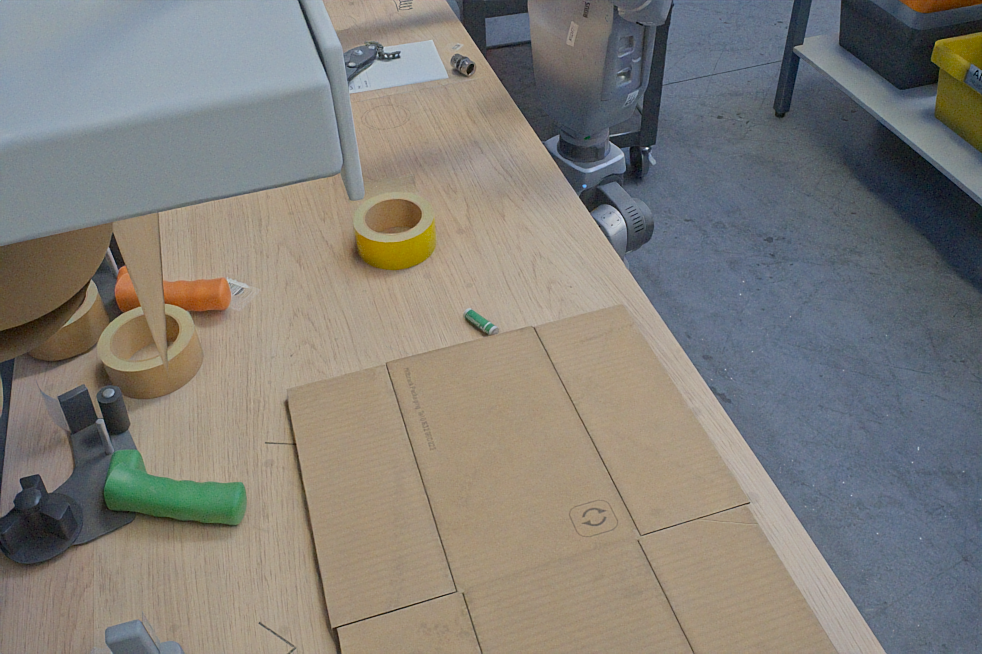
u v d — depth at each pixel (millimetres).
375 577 820
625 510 860
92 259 441
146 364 995
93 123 126
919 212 2609
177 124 129
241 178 138
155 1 155
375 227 1217
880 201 2657
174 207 138
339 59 139
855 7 2658
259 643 794
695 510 856
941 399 2085
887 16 2532
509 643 769
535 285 1128
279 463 941
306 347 1067
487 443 927
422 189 1298
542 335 1041
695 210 2671
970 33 2496
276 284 1157
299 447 938
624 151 2926
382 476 904
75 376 1052
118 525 890
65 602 832
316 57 138
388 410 968
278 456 948
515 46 3104
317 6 148
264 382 1029
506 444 924
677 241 2567
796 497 1909
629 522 850
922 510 1865
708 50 3406
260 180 139
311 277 1163
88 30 148
